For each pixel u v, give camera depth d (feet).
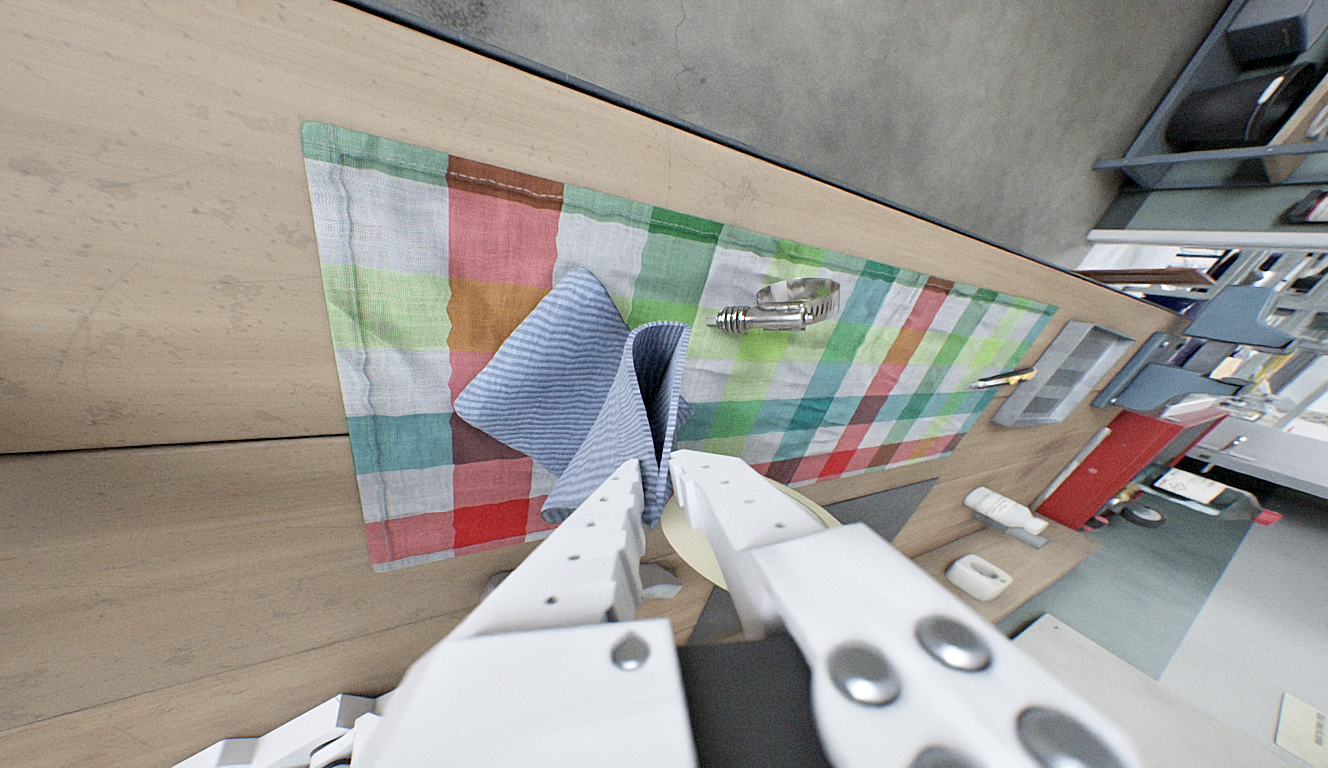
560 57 2.529
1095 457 2.973
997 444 1.909
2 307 0.353
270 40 0.340
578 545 0.235
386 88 0.386
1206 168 5.902
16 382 0.381
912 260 0.883
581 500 0.422
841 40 3.257
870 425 1.207
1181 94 5.232
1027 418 1.855
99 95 0.318
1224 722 1.957
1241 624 2.702
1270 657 2.443
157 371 0.422
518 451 0.679
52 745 0.593
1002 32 3.913
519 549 0.817
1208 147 5.878
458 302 0.513
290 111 0.367
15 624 0.488
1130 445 2.822
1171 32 5.046
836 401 1.046
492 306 0.534
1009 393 1.608
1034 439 2.164
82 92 0.314
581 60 2.583
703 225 0.607
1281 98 5.094
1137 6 4.538
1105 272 5.036
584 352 0.585
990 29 3.833
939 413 1.390
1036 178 5.419
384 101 0.390
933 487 1.823
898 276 0.885
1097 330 1.620
